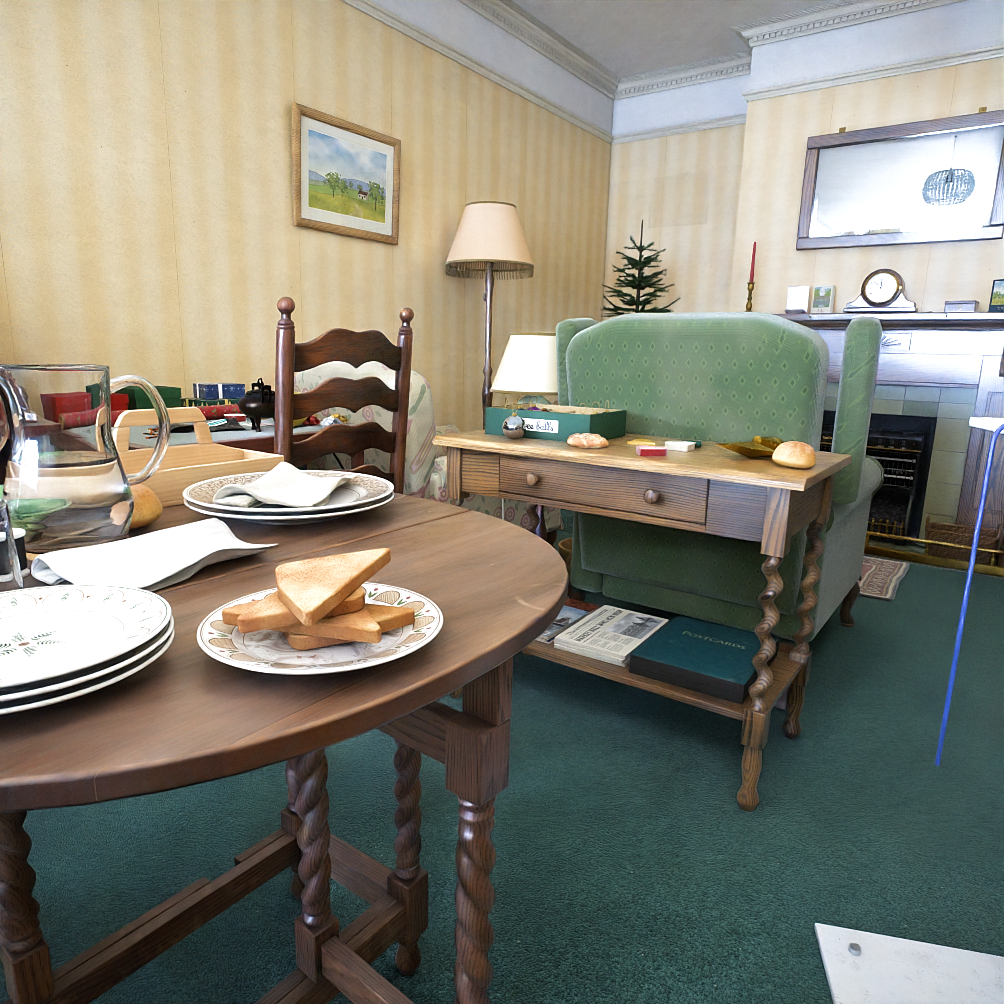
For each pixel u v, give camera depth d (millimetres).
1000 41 3212
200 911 1042
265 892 1242
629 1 3521
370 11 2959
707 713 1902
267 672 443
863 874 1322
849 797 1553
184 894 1049
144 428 2056
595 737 1769
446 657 511
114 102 2226
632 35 3897
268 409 2017
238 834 1387
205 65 2442
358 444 1804
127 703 435
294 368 1613
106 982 936
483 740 640
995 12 3206
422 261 3436
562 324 2174
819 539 1683
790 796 1551
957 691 2065
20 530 654
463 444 1748
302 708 434
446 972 1092
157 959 1102
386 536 832
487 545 805
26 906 842
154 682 462
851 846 1397
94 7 2144
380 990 836
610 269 4868
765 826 1450
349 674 481
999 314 3194
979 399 3420
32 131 2061
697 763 1668
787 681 1626
